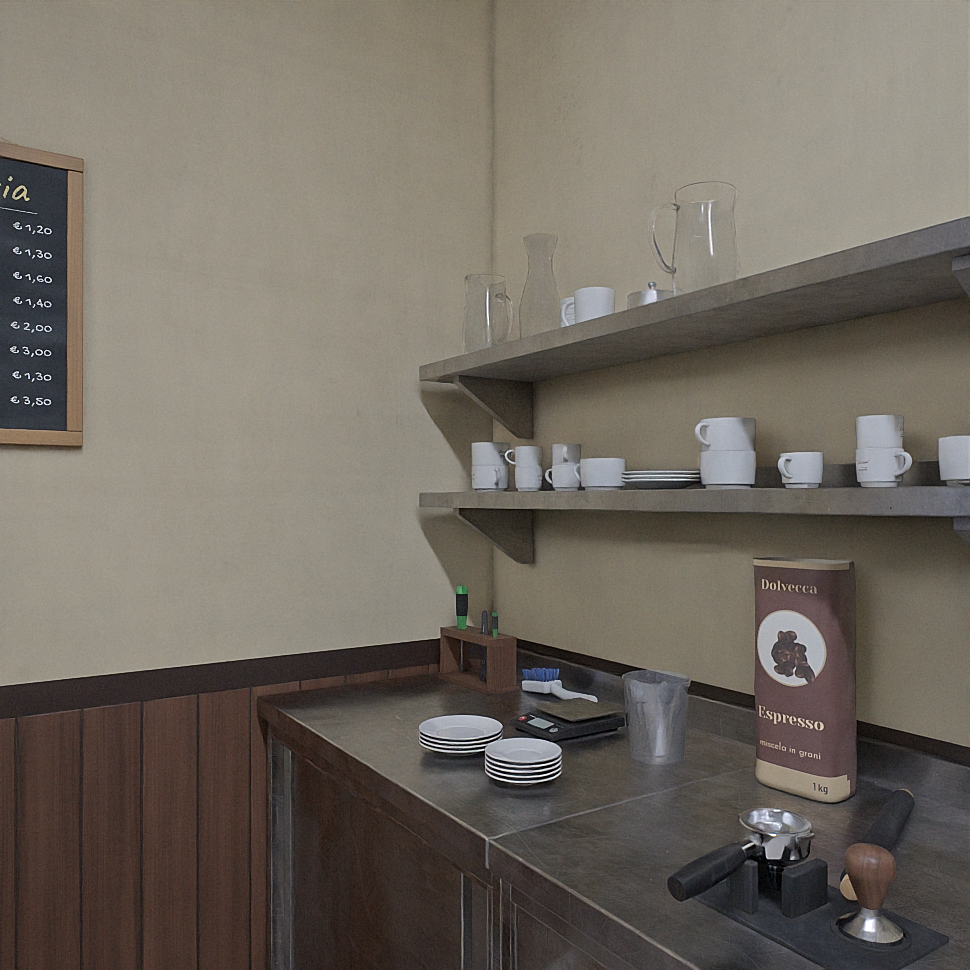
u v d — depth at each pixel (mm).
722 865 816
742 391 1481
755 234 1459
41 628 1572
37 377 1560
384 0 1982
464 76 2106
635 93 1711
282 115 1841
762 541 1444
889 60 1254
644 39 1690
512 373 1855
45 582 1576
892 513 992
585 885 914
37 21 1576
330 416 1899
